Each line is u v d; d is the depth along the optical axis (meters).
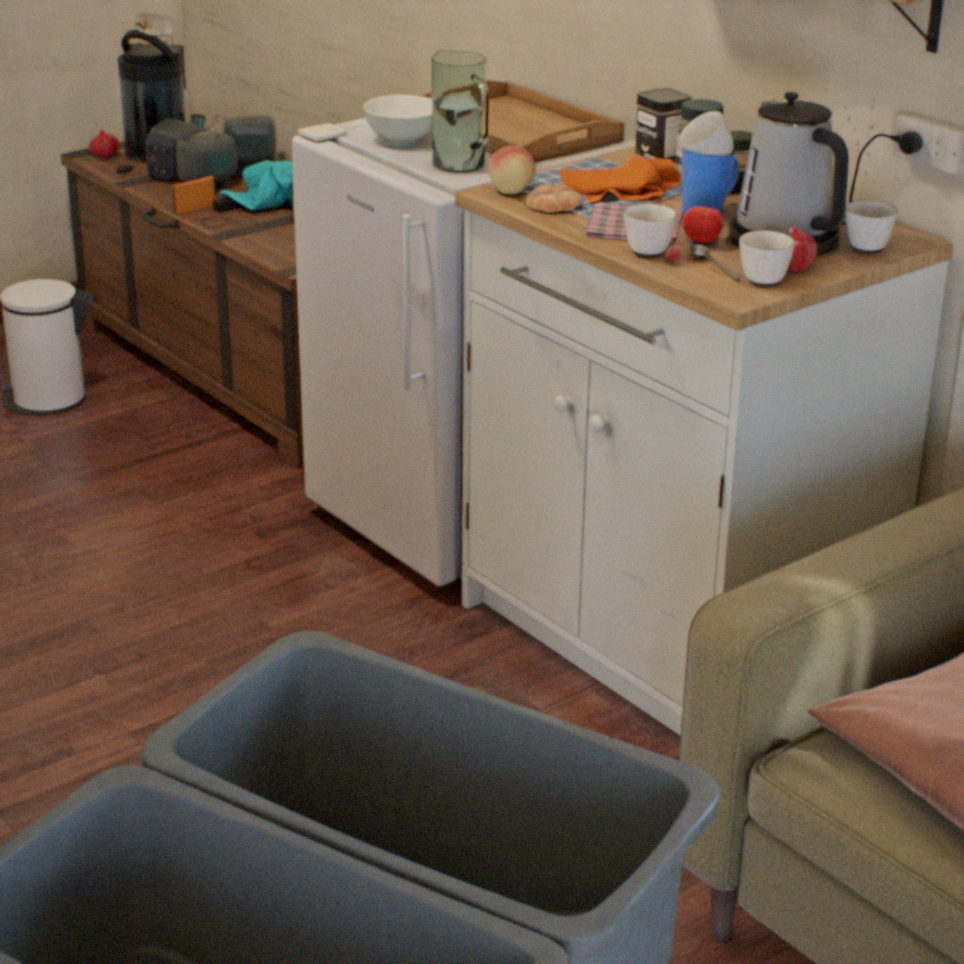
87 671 3.476
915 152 3.058
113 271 4.683
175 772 1.762
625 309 3.039
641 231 2.968
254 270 4.089
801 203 2.981
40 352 4.364
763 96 3.349
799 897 2.585
